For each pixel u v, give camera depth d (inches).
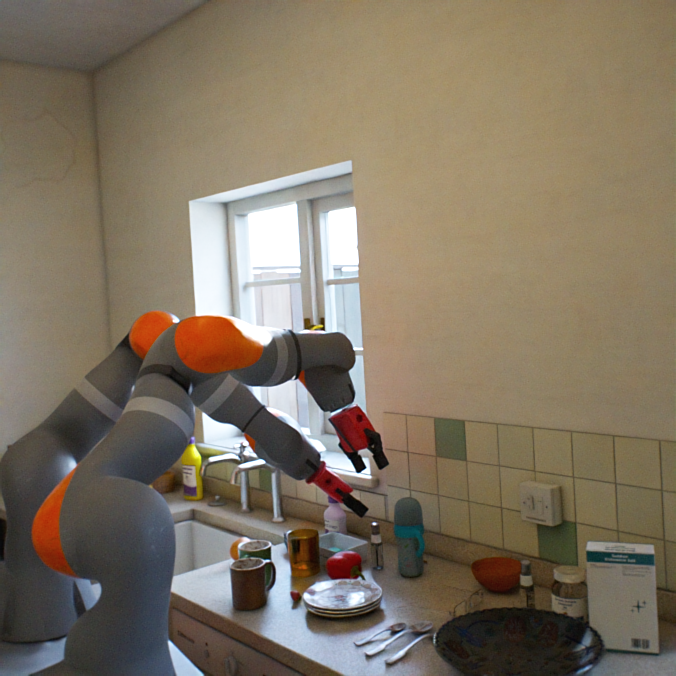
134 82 125.70
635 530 65.30
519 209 72.18
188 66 113.25
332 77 90.20
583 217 67.33
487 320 75.79
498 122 73.30
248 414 76.79
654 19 61.55
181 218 117.53
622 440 65.65
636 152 63.38
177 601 75.74
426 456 82.62
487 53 73.72
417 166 81.27
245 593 70.44
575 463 69.18
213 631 71.66
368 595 70.08
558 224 69.21
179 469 122.46
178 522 106.75
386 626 65.59
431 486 82.37
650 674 55.04
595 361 67.38
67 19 111.70
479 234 75.83
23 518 70.21
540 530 72.42
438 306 80.38
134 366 76.69
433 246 80.35
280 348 69.20
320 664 59.54
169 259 121.03
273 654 64.08
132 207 129.02
